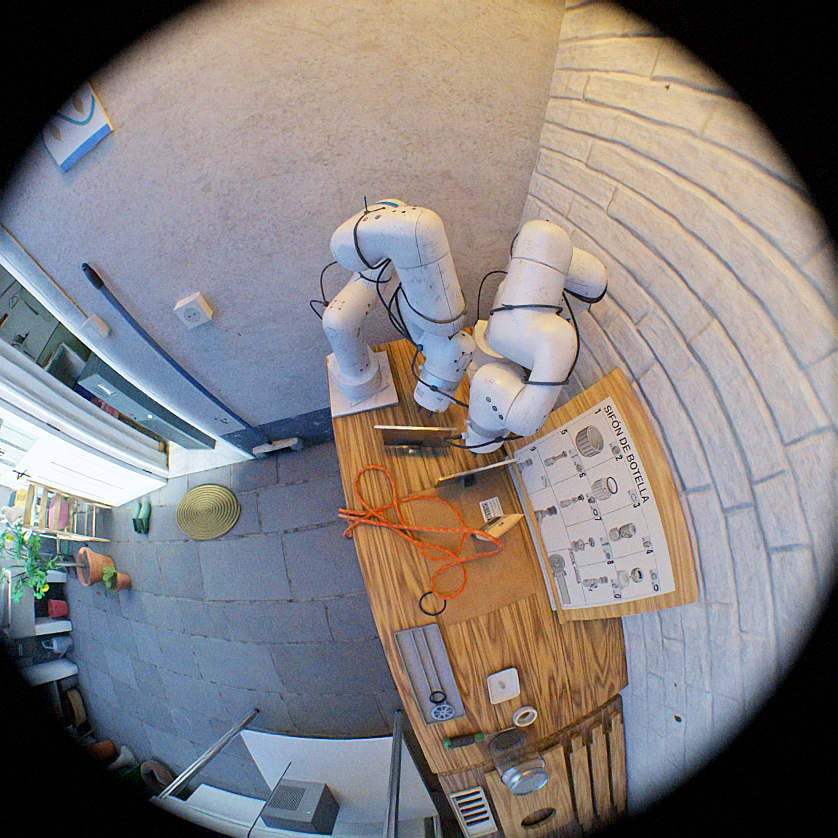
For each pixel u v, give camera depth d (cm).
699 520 23.5
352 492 59.8
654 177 15.9
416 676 39.3
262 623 105.9
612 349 42.3
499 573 50.0
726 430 18.6
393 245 26.4
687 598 19.9
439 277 29.6
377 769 47.1
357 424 67.5
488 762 25.2
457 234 57.2
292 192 37.5
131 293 37.5
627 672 30.6
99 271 26.6
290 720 73.3
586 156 25.2
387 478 61.2
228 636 98.5
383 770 46.8
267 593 115.0
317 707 81.1
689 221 14.8
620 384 38.7
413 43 12.5
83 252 19.9
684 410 27.4
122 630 77.5
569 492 47.2
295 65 13.0
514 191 46.2
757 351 11.5
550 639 41.2
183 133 15.6
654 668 22.6
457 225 54.6
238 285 52.9
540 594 47.1
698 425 24.3
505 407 32.5
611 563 36.2
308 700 83.2
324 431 142.8
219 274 47.7
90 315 32.9
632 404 36.6
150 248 31.8
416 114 27.4
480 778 21.2
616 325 39.1
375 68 16.9
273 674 90.0
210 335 62.6
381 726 76.2
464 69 17.6
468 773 22.9
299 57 11.8
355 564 125.1
